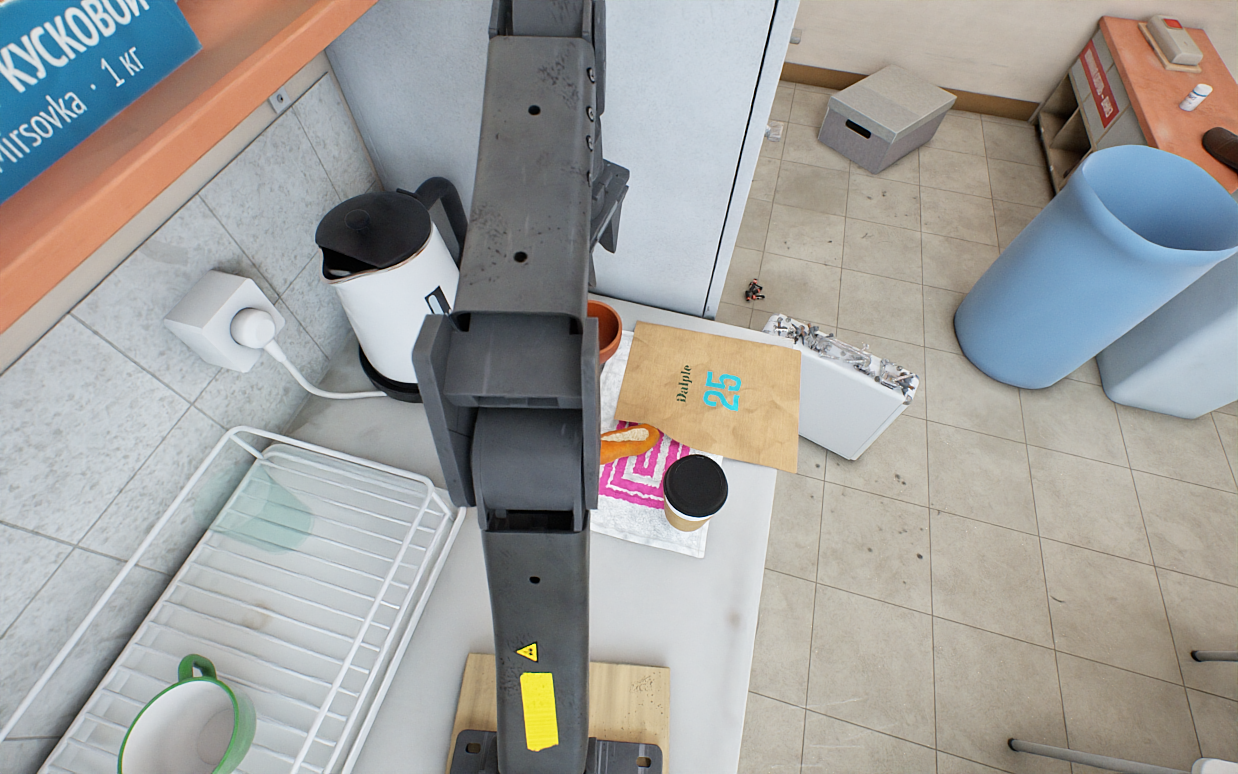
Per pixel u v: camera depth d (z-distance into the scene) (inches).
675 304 31.13
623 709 20.05
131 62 11.22
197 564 21.79
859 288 77.77
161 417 20.26
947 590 55.64
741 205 24.47
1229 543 58.90
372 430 26.61
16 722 17.88
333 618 21.89
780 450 26.45
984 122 100.69
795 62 103.82
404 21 21.48
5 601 16.72
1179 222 57.25
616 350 29.27
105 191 9.96
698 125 21.74
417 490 24.79
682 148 22.78
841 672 51.42
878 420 54.92
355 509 23.15
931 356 71.56
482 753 18.92
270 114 21.80
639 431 25.42
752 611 22.51
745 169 22.92
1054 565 57.23
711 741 20.06
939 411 67.06
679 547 23.68
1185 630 54.06
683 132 22.17
